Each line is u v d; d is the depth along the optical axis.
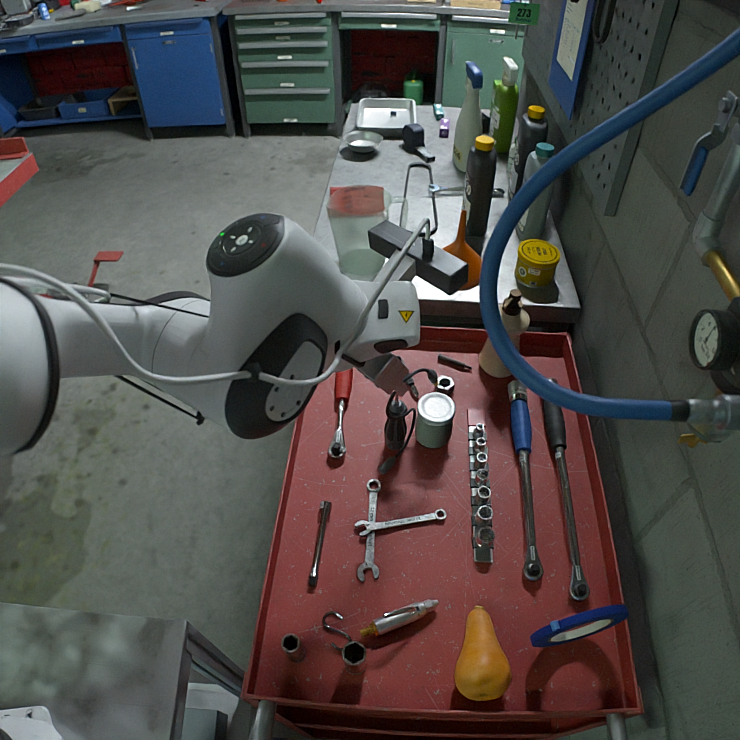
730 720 0.439
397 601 0.669
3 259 2.574
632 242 0.793
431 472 0.806
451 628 0.643
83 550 1.506
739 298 0.391
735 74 0.495
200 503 1.639
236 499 1.653
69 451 1.758
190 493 1.663
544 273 1.013
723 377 0.408
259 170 3.154
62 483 1.668
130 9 2.913
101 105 3.523
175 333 0.434
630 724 0.642
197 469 1.726
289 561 0.706
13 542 1.506
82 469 1.709
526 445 0.807
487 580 0.687
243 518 1.608
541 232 1.127
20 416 0.246
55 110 3.579
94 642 0.674
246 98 3.244
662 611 0.610
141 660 0.662
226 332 0.396
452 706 0.576
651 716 0.590
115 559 1.494
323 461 0.819
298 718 0.836
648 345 0.738
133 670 0.651
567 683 0.589
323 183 3.028
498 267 0.391
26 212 2.908
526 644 0.626
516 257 1.109
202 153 3.347
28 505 1.601
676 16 0.622
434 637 0.635
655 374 0.706
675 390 0.642
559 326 1.052
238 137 3.508
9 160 1.729
